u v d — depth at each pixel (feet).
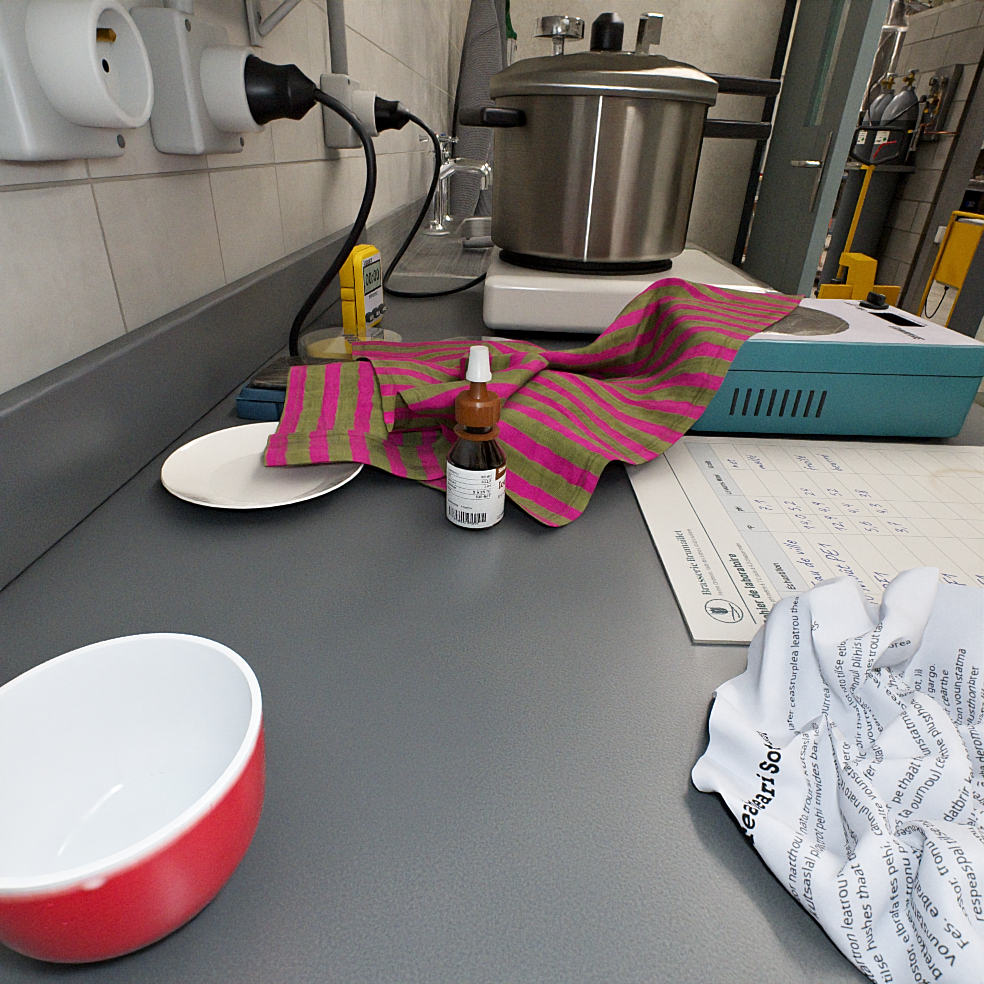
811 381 1.424
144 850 0.423
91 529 1.059
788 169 7.314
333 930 0.539
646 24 3.051
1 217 0.958
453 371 1.640
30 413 0.944
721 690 0.783
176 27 1.239
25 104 0.858
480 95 6.484
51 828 0.565
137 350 1.206
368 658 0.820
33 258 1.024
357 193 3.077
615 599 0.945
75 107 0.907
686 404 1.336
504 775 0.676
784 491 1.250
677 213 2.125
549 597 0.943
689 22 8.175
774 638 0.763
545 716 0.747
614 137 1.924
